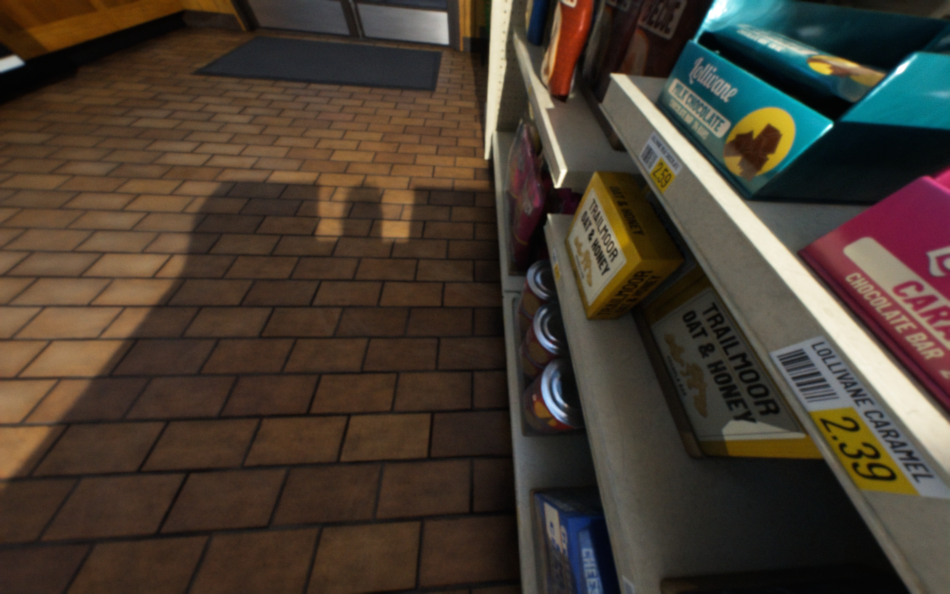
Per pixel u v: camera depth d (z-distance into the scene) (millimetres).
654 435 257
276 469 539
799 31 194
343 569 466
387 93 1651
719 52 185
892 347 100
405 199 1068
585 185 404
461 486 547
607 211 275
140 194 963
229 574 452
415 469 558
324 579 457
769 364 126
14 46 1263
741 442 200
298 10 2070
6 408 561
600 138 446
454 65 2057
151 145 1140
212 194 993
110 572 443
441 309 787
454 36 2225
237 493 513
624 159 411
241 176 1068
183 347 663
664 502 227
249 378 634
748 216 146
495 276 876
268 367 652
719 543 214
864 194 153
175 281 769
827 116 131
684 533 216
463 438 598
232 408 595
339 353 686
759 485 240
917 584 84
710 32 193
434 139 1367
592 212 307
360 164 1184
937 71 102
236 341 682
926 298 93
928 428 85
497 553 494
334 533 492
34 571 437
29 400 573
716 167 173
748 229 140
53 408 568
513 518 525
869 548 220
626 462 242
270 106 1429
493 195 1132
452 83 1837
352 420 600
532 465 456
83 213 889
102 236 840
